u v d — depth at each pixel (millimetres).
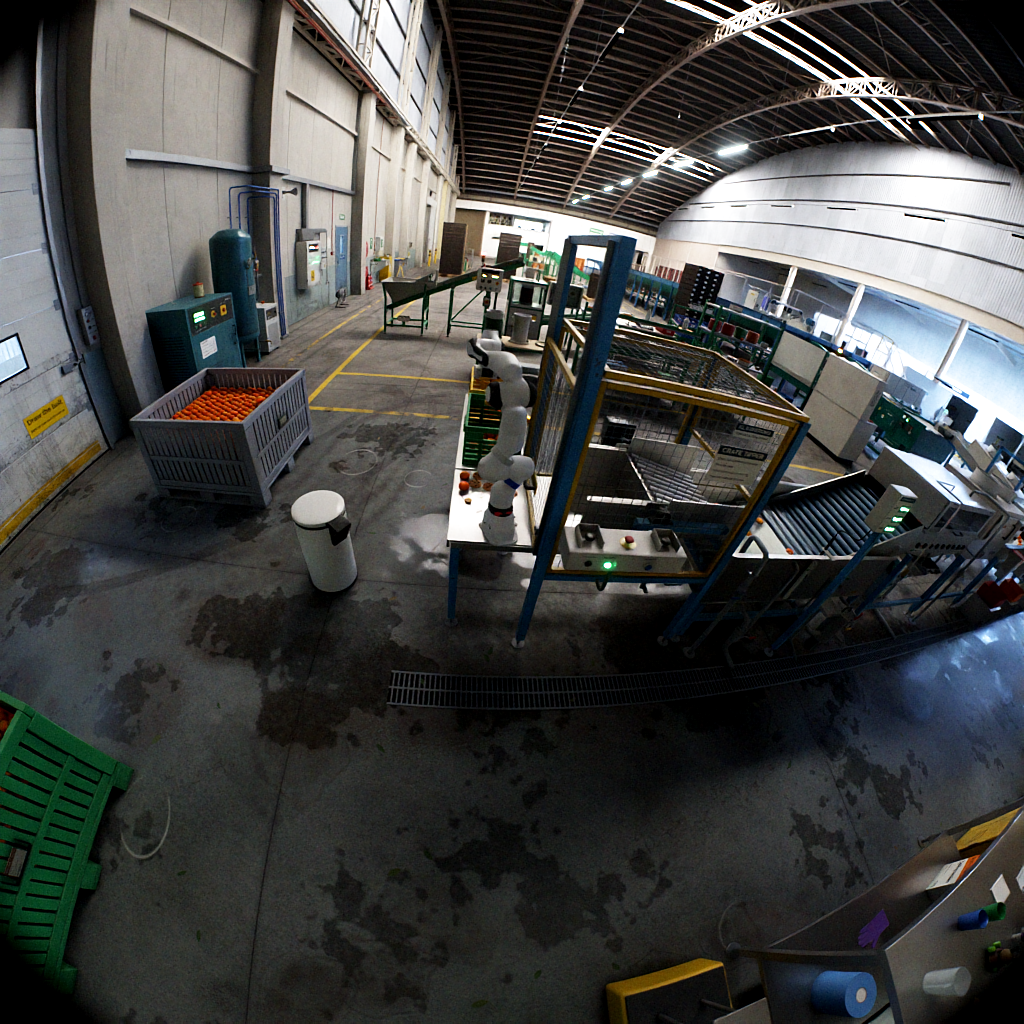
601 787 1561
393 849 1215
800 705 1980
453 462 3579
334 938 867
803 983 635
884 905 813
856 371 5110
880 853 1155
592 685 2016
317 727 1571
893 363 12626
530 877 1203
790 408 1379
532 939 990
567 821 1418
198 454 2344
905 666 2251
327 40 3709
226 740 1384
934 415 8912
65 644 1389
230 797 1190
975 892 415
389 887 1084
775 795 1518
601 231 32892
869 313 16639
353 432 3755
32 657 1228
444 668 1973
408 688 1839
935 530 1955
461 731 1710
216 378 2997
